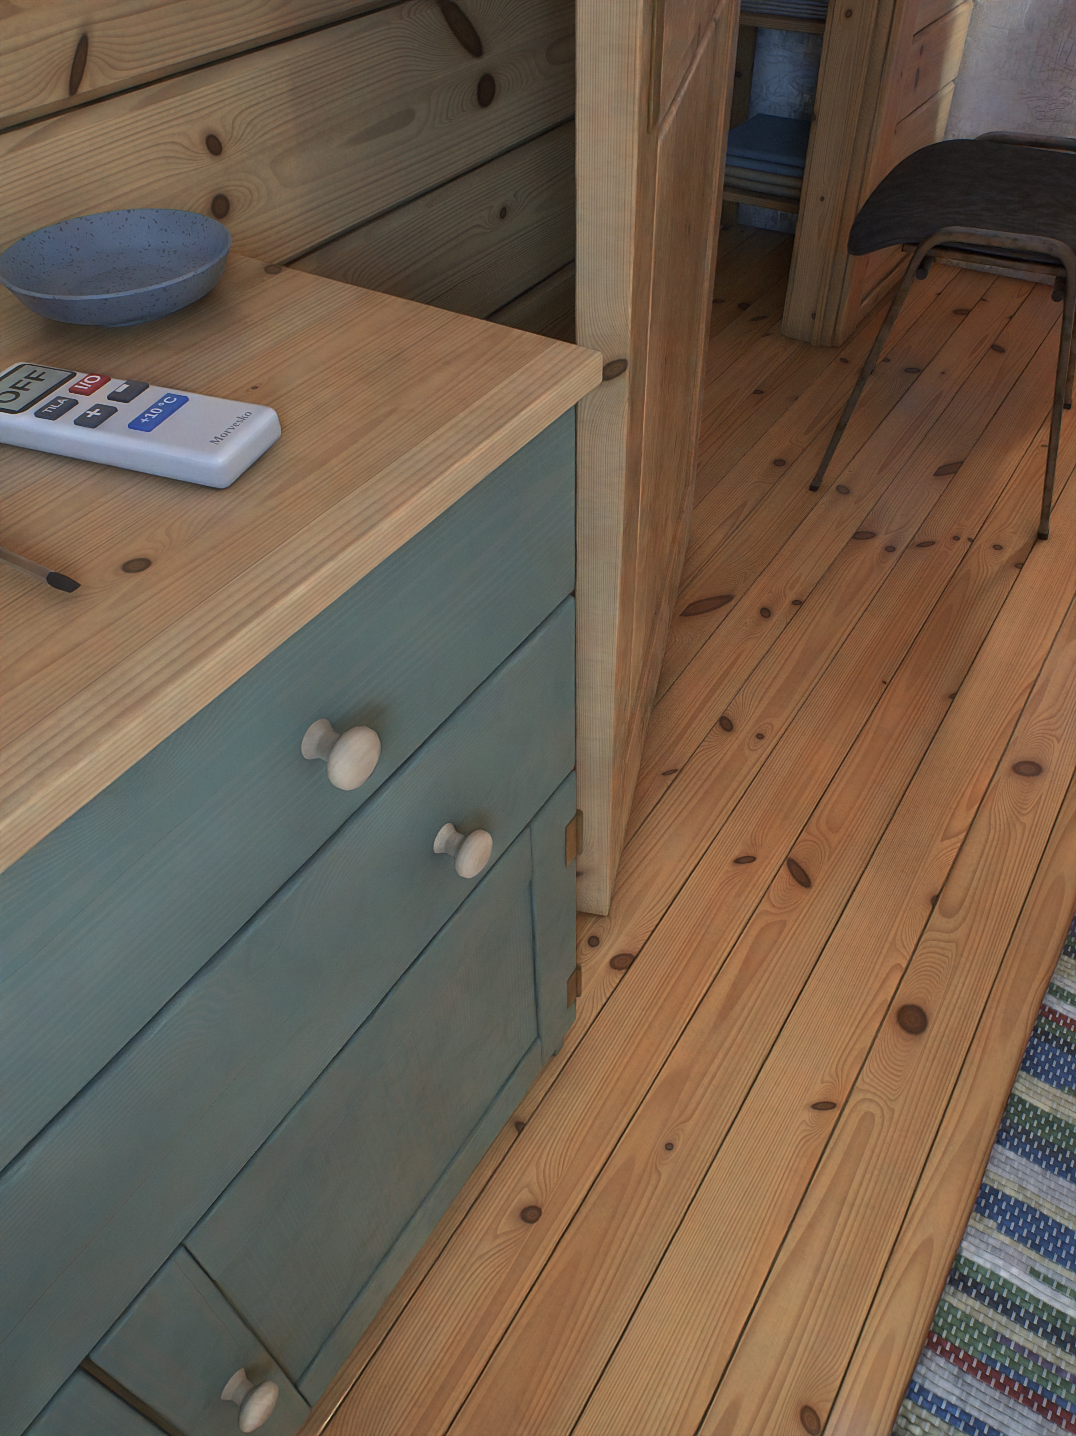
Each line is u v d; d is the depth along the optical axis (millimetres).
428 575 541
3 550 447
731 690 1601
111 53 719
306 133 888
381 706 550
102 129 734
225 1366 694
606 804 1150
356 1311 876
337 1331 857
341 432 533
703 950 1277
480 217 1132
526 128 1142
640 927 1302
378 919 639
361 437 529
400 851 630
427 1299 1009
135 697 396
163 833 441
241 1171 618
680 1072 1166
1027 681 1600
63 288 649
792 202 2508
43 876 392
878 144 2102
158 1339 602
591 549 910
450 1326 992
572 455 627
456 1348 979
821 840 1393
